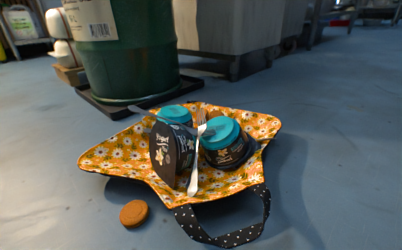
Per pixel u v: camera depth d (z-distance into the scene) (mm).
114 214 318
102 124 595
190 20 896
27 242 285
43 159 458
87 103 754
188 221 238
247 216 301
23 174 416
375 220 284
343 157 405
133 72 646
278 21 918
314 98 673
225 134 353
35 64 1559
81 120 627
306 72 946
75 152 475
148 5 590
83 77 1108
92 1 544
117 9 558
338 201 315
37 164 443
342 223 283
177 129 347
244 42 786
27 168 432
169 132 330
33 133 570
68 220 313
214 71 1059
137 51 620
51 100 806
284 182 356
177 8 927
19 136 559
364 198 317
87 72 695
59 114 678
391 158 394
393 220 282
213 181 359
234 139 352
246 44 799
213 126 382
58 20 880
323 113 575
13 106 771
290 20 1112
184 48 994
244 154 373
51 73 1244
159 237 280
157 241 275
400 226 274
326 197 323
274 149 441
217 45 838
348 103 624
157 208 323
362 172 366
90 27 580
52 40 1852
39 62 1631
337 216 293
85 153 387
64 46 935
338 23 2895
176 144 325
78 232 294
